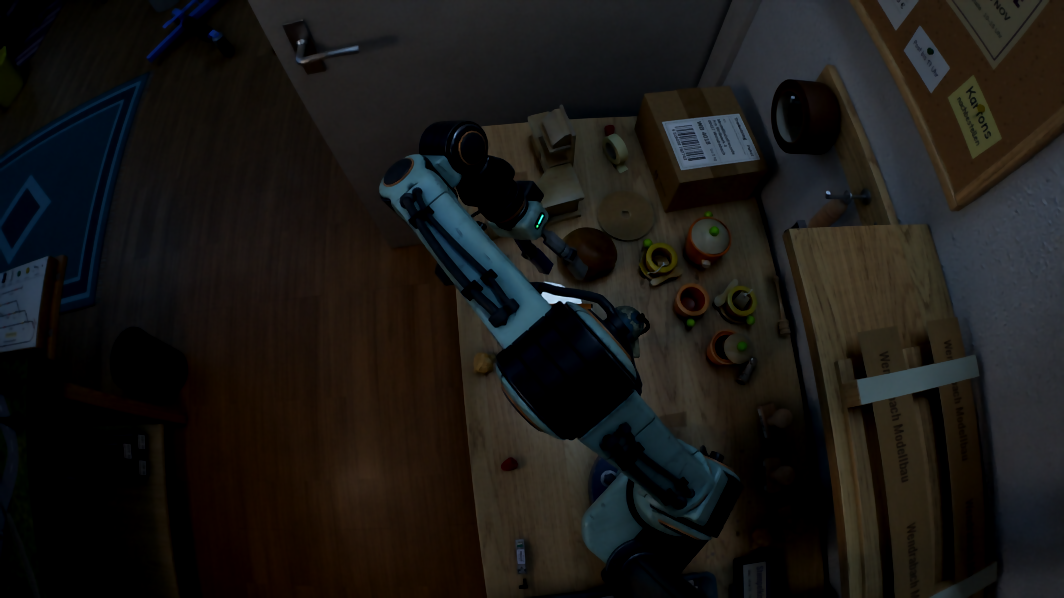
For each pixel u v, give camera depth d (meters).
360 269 1.771
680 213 0.931
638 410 0.322
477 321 0.858
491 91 1.091
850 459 0.439
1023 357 0.383
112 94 1.971
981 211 0.425
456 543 1.546
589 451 0.812
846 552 0.416
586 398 0.285
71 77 2.029
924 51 0.441
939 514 0.418
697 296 0.864
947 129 0.441
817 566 0.772
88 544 1.246
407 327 1.725
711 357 0.834
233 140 1.899
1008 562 0.376
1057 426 0.332
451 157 0.422
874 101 0.572
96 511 1.288
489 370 0.820
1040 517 0.341
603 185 0.938
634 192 0.930
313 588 1.468
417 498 1.578
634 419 0.325
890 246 0.503
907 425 0.417
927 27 0.423
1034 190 0.344
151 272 1.724
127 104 1.950
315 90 0.959
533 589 0.748
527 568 0.757
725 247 0.839
